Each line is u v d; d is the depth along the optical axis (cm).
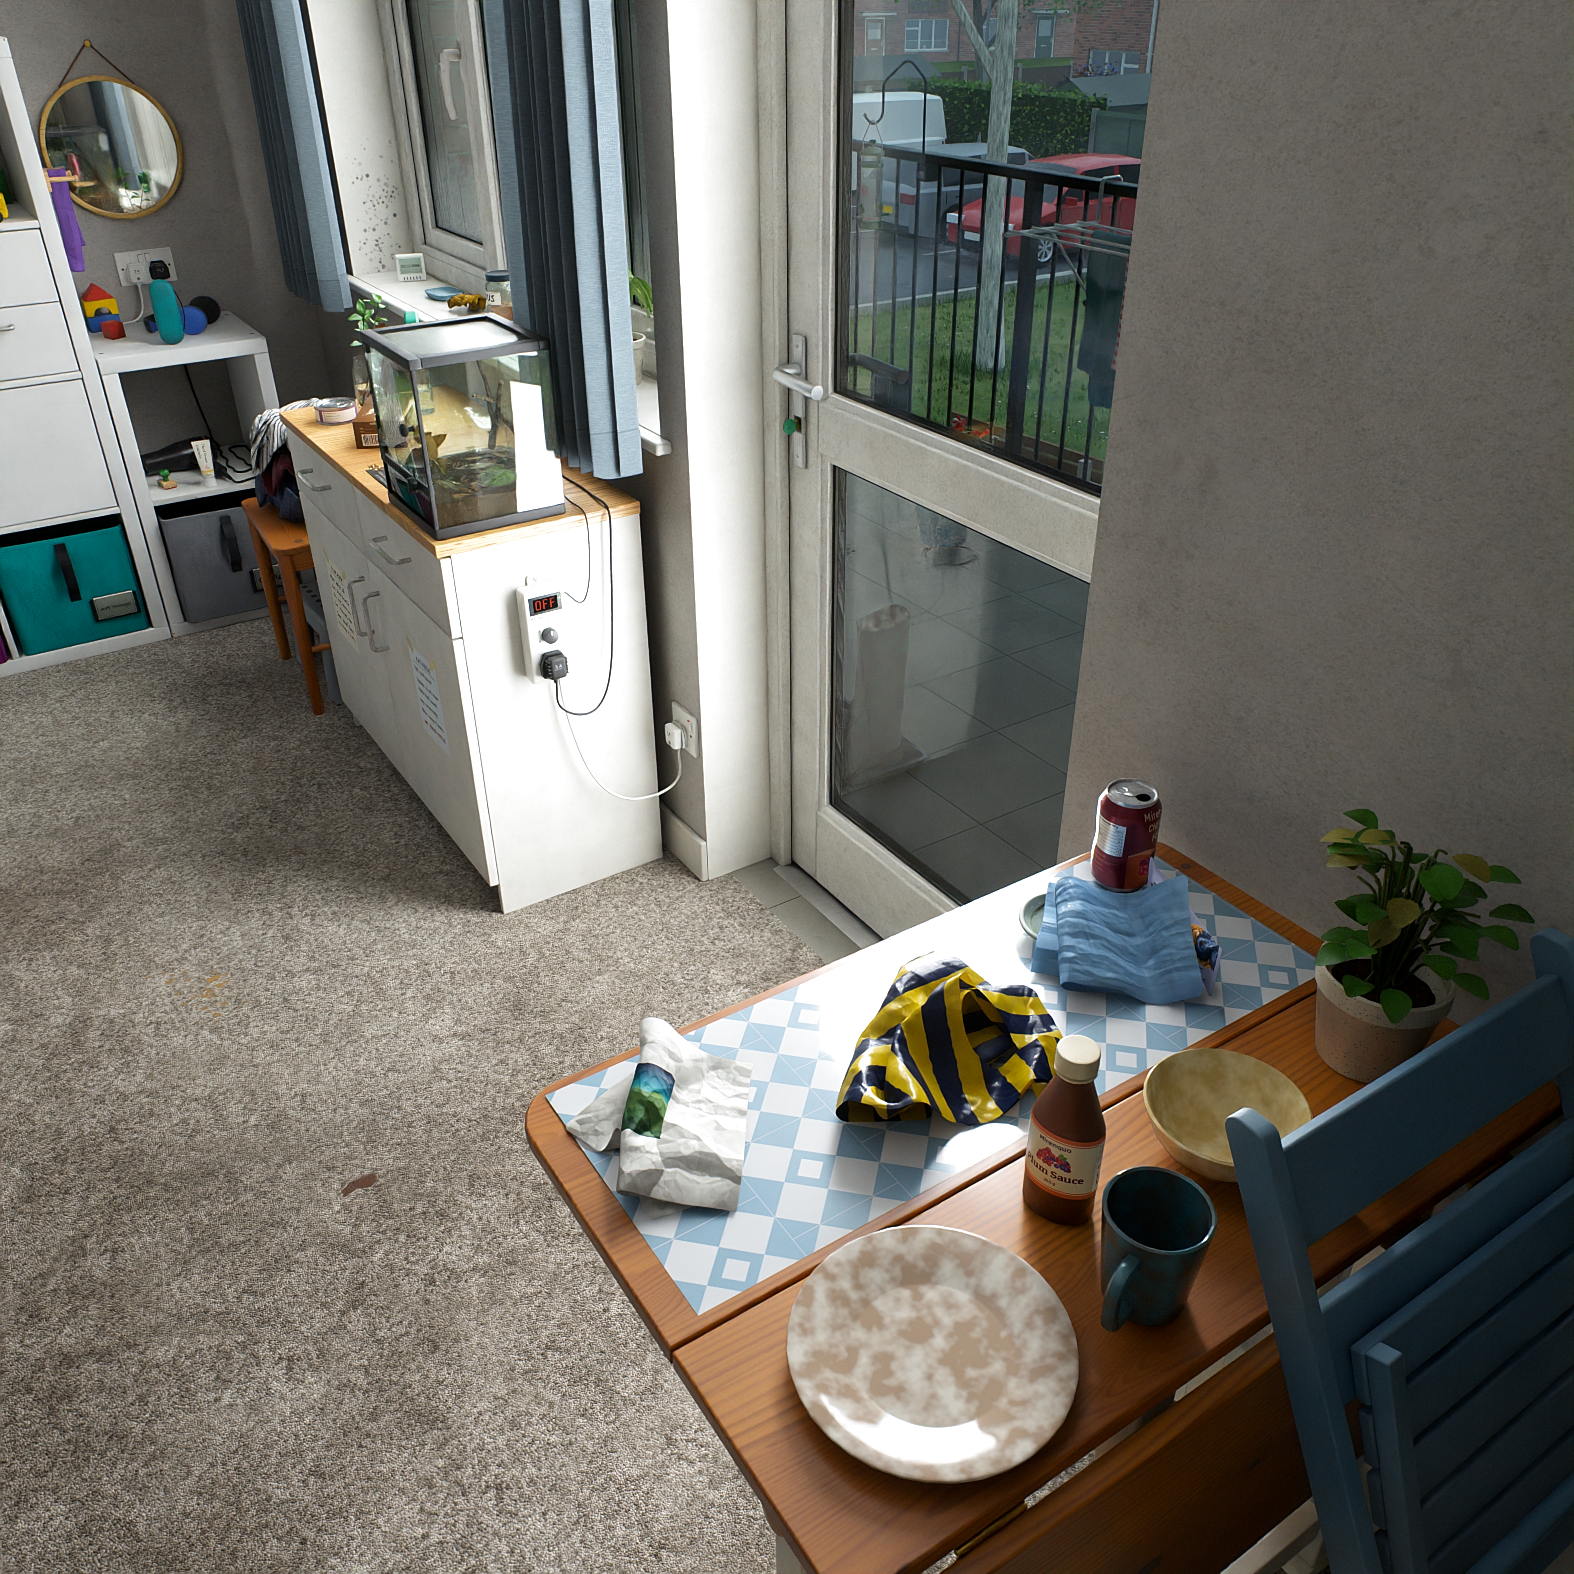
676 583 246.3
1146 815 139.9
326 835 289.6
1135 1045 125.3
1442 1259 105.1
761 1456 91.1
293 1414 174.1
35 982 248.3
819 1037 126.5
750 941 257.4
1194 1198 99.1
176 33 347.8
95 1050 232.7
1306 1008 129.6
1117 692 156.3
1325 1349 96.9
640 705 261.1
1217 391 131.7
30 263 318.2
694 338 218.6
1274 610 133.8
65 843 287.5
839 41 192.8
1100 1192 110.5
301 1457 169.1
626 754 264.5
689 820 273.9
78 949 256.6
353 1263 194.3
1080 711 162.8
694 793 267.7
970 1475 87.8
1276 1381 101.5
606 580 244.4
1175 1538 104.8
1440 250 109.0
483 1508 163.4
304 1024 238.1
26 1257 195.5
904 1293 101.4
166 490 363.2
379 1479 166.6
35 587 349.5
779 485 234.6
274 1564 157.8
